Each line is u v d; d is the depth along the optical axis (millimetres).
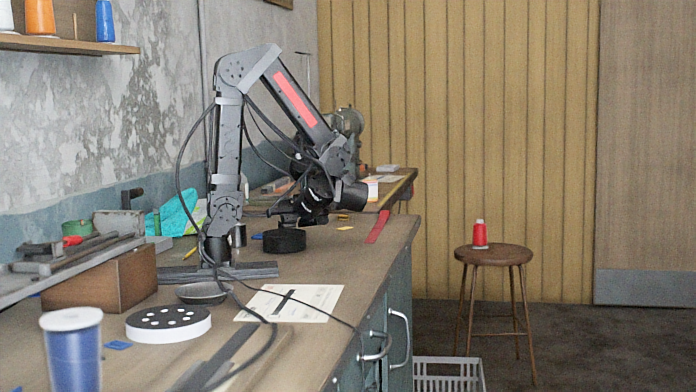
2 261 1381
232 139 1354
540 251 3775
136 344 1042
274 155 3089
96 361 815
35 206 1480
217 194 1362
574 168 3682
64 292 1198
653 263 3624
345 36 3808
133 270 1223
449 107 3758
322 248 1637
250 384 866
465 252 2794
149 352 1009
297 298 1249
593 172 3667
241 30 2679
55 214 1548
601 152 3595
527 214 3761
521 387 2754
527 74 3665
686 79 3472
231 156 1357
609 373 2865
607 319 3515
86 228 1436
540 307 3729
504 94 3701
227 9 2538
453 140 3778
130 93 1864
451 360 2590
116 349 1022
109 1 1610
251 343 991
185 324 1063
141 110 1923
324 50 3840
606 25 3505
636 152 3563
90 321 797
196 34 2275
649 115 3527
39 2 1361
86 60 1663
